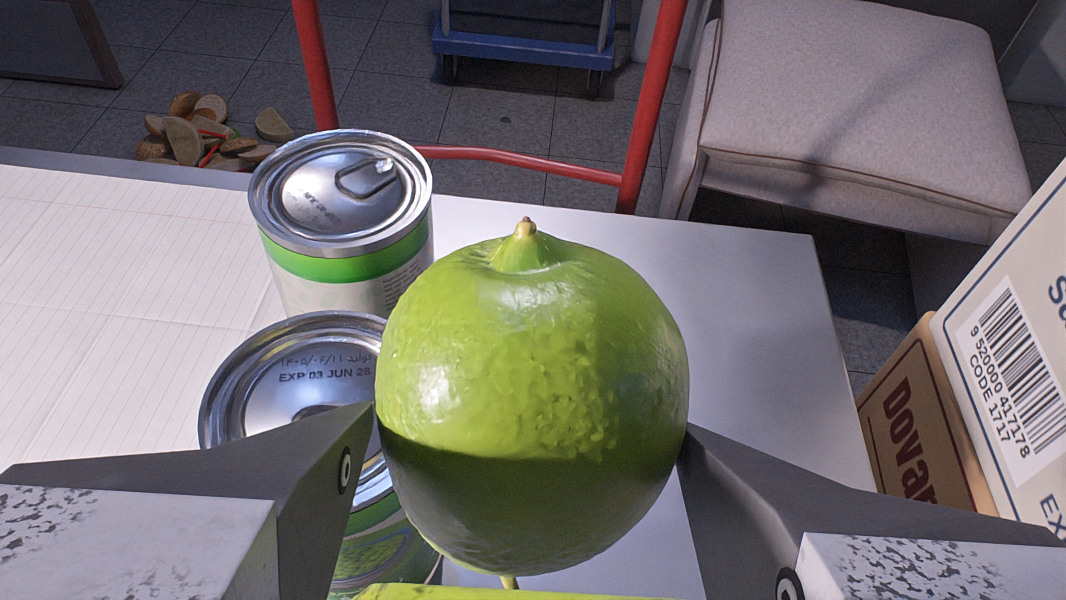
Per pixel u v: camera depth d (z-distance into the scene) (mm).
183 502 81
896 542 84
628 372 116
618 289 124
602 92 2031
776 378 362
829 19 1439
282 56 2064
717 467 117
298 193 278
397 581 255
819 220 1716
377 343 232
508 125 1902
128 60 2007
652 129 723
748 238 430
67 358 347
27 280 378
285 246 261
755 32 1428
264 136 1792
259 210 271
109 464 93
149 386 339
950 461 383
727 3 1573
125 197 424
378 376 132
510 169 1780
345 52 2096
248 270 391
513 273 126
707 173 1365
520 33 1896
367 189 278
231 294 379
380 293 281
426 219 281
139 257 393
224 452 102
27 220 407
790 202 1347
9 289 373
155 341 356
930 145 1228
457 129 1878
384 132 1852
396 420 121
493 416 111
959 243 1406
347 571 228
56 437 319
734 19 1497
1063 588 78
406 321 125
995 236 1278
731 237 430
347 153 296
